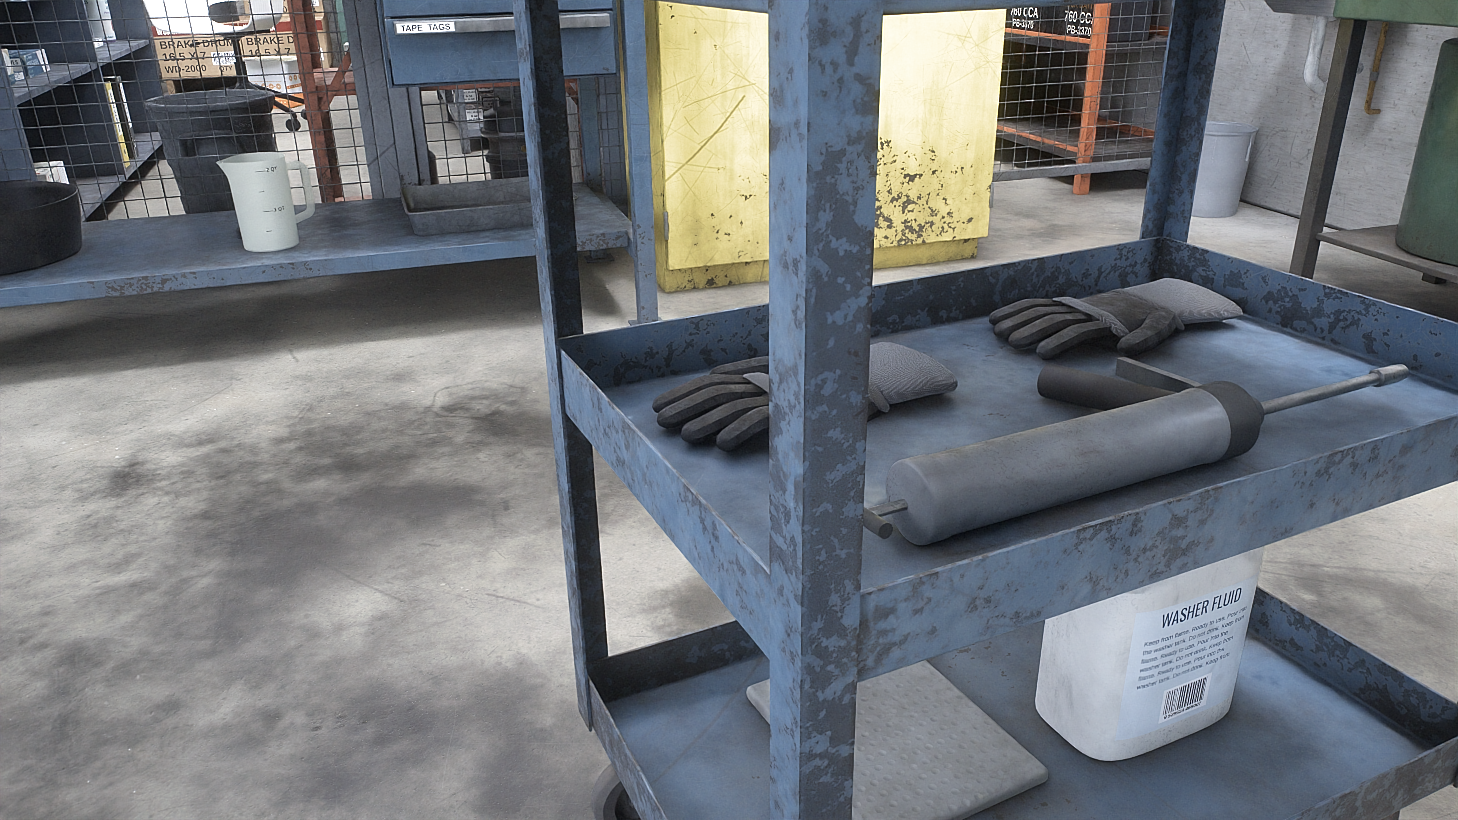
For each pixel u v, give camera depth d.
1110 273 1.175
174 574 1.572
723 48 2.531
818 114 0.440
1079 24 3.452
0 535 1.686
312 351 2.422
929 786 0.952
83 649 1.408
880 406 0.880
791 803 0.599
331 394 2.190
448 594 1.512
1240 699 1.076
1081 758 1.004
